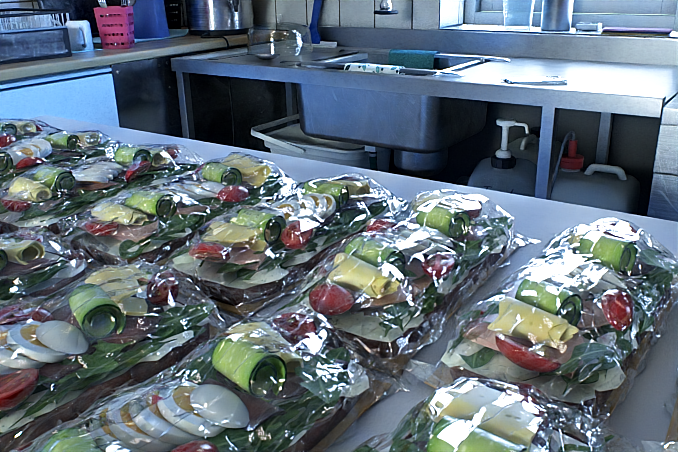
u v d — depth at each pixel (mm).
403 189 744
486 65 2115
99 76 2145
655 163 1521
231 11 2659
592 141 2267
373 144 2122
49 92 2013
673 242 590
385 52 2414
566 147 2212
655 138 2152
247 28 2737
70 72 2065
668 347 431
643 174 2207
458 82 1747
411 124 2013
